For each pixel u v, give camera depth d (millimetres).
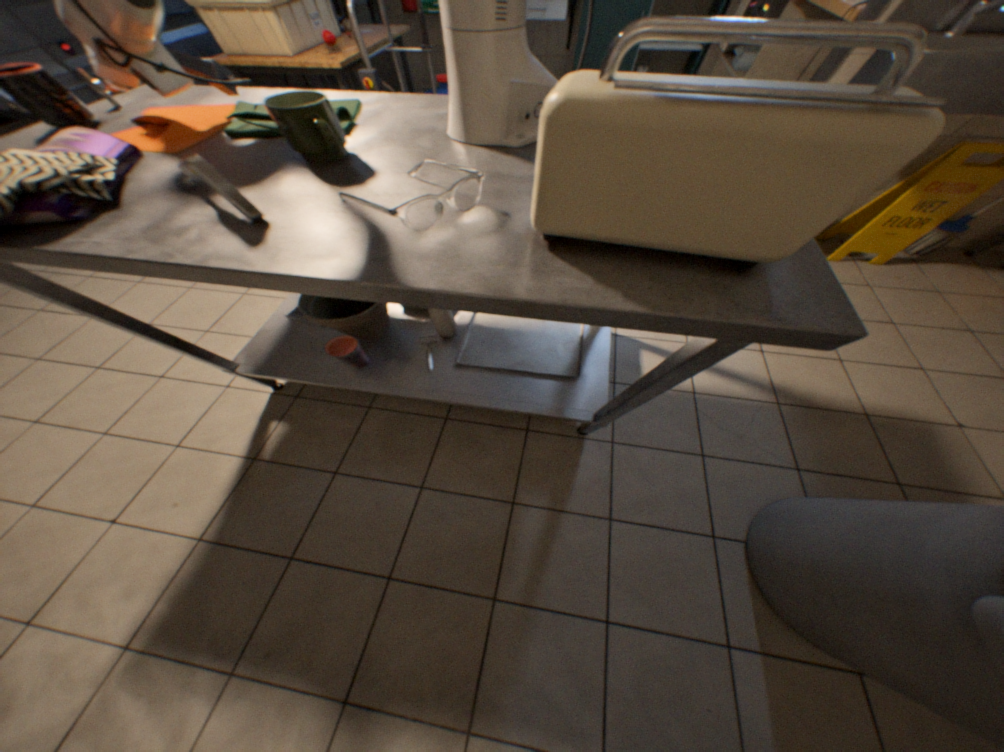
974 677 445
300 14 1467
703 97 206
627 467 1024
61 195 374
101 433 1118
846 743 681
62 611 830
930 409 1127
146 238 367
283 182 440
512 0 365
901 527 595
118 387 1225
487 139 491
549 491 985
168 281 1580
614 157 242
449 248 348
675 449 1056
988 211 1462
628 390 648
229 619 815
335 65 1423
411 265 332
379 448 1071
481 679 746
